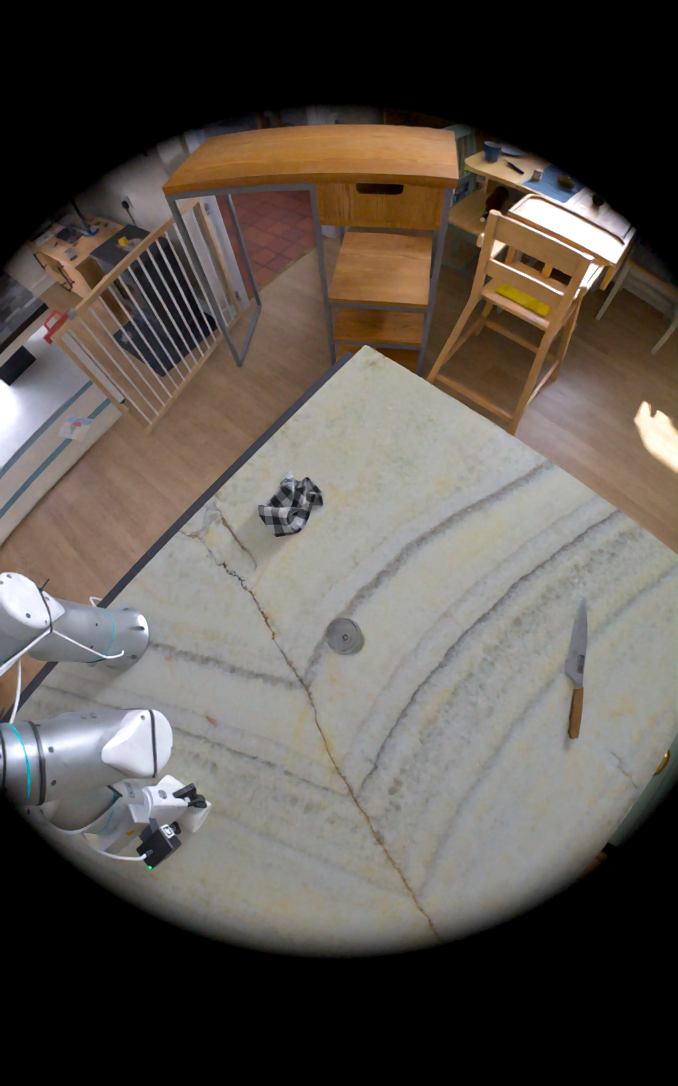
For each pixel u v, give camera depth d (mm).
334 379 1103
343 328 1753
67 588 1713
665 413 1762
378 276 1556
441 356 1663
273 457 1034
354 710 813
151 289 1734
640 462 1686
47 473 1935
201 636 891
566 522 909
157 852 551
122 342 2188
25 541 1817
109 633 773
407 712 803
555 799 715
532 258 1945
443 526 931
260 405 1955
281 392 1971
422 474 981
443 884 680
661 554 861
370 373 1100
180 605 920
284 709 825
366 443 1025
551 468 958
